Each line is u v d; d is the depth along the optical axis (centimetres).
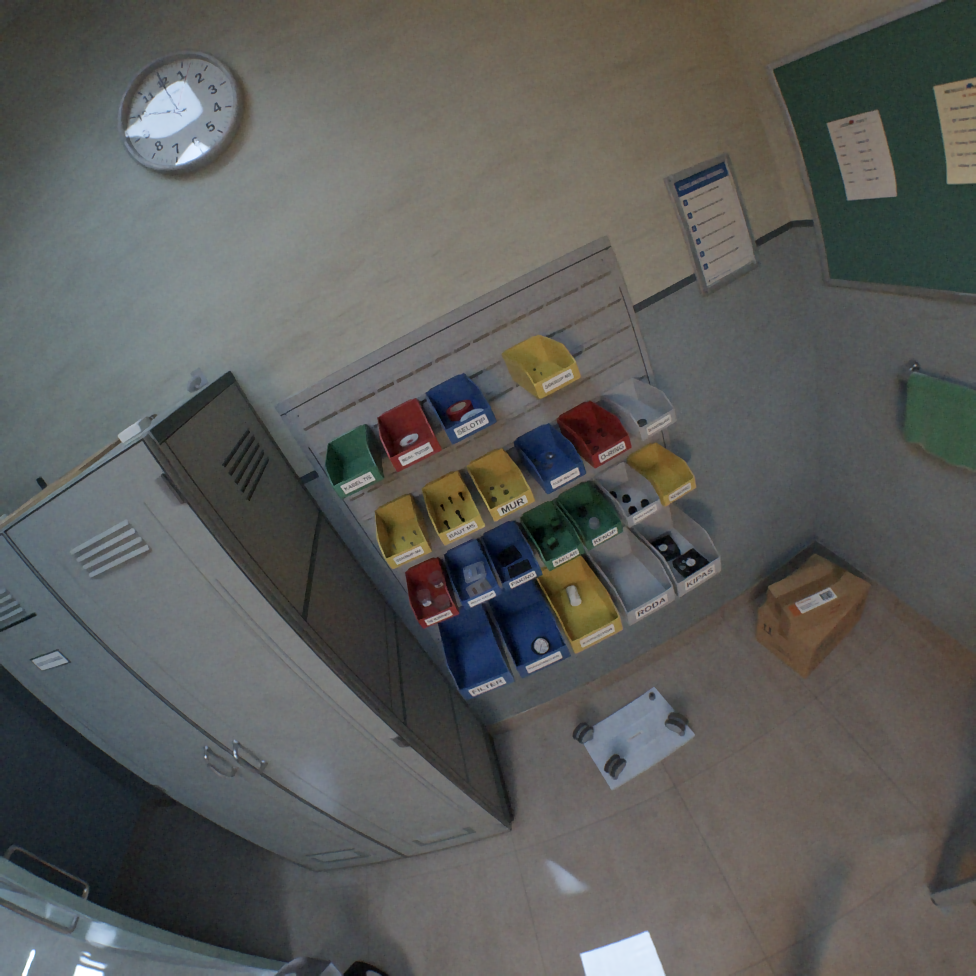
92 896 109.7
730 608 135.5
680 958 50.7
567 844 97.6
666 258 93.6
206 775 86.6
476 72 79.2
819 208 77.3
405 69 78.8
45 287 90.1
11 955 88.6
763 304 97.6
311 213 88.9
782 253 92.7
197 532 61.8
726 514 120.1
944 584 66.8
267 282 93.3
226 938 98.6
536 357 98.5
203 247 90.0
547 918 77.9
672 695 125.2
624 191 88.3
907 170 48.4
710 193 87.4
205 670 72.1
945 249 47.5
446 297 95.9
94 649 70.5
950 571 64.5
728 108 80.0
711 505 118.4
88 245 87.8
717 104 79.8
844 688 84.7
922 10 27.5
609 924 68.4
